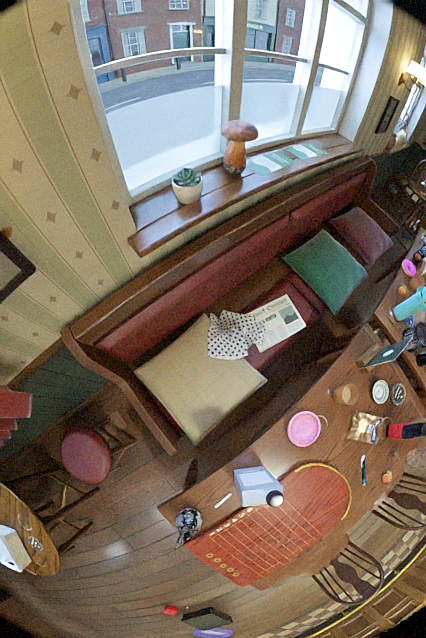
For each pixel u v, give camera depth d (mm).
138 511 1124
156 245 559
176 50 268
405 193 2267
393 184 2411
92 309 688
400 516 907
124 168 519
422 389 775
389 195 2270
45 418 1050
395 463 589
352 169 936
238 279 1057
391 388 713
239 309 1196
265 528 534
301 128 722
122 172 495
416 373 735
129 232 551
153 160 555
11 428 461
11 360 549
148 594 767
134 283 657
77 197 370
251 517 555
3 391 414
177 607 698
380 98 563
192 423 859
